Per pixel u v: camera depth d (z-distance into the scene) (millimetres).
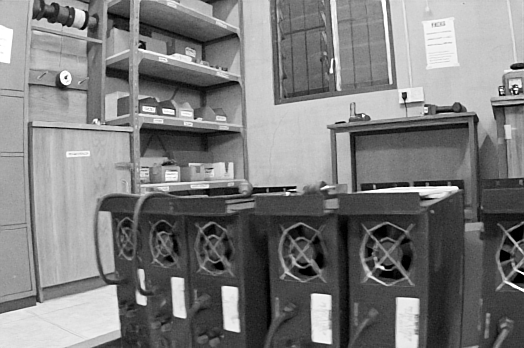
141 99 2812
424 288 616
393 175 2937
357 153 3081
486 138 2570
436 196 770
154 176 2861
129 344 995
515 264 552
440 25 2702
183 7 2928
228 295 786
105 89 2897
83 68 2694
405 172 2889
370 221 670
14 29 1804
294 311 724
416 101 2794
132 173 2543
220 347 802
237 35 3589
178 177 2943
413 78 2832
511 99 1830
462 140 2662
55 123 2035
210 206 749
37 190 1948
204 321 822
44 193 1984
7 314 1723
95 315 1801
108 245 2333
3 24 1748
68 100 2593
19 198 1846
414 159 2851
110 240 2347
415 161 2847
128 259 983
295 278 733
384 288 658
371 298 670
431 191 781
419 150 2829
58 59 2516
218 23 3280
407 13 2828
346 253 712
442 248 730
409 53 2838
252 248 793
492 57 2518
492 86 2531
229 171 3408
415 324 628
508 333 517
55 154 2047
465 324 1237
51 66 2471
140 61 2817
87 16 2525
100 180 2302
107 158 2349
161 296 900
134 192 2537
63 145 2092
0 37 1738
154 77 3295
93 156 2264
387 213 611
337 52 3217
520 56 2411
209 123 3165
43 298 1989
